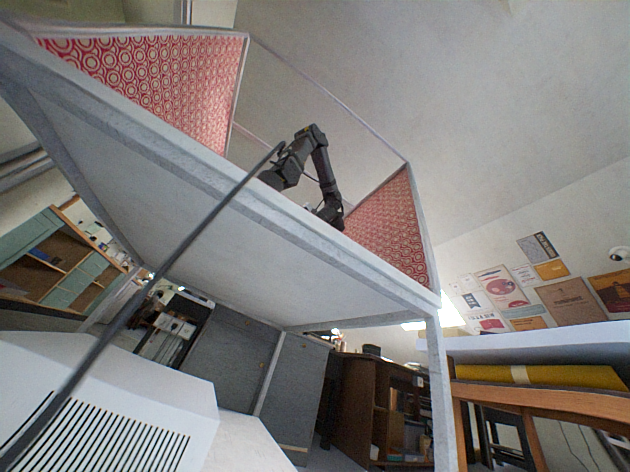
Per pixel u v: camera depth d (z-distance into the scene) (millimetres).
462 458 577
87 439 210
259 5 1194
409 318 473
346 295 528
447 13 988
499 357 678
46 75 205
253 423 807
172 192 367
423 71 1268
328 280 483
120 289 872
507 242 2007
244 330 1222
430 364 368
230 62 760
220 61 701
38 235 1233
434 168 1809
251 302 935
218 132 1041
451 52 1134
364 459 1189
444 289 2754
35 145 701
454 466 251
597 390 387
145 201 430
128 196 436
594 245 1460
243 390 1027
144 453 234
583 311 1625
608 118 1055
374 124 1662
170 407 280
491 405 859
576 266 1602
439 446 274
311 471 942
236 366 1072
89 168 386
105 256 2069
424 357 3455
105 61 348
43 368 218
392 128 1645
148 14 1335
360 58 1317
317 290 557
